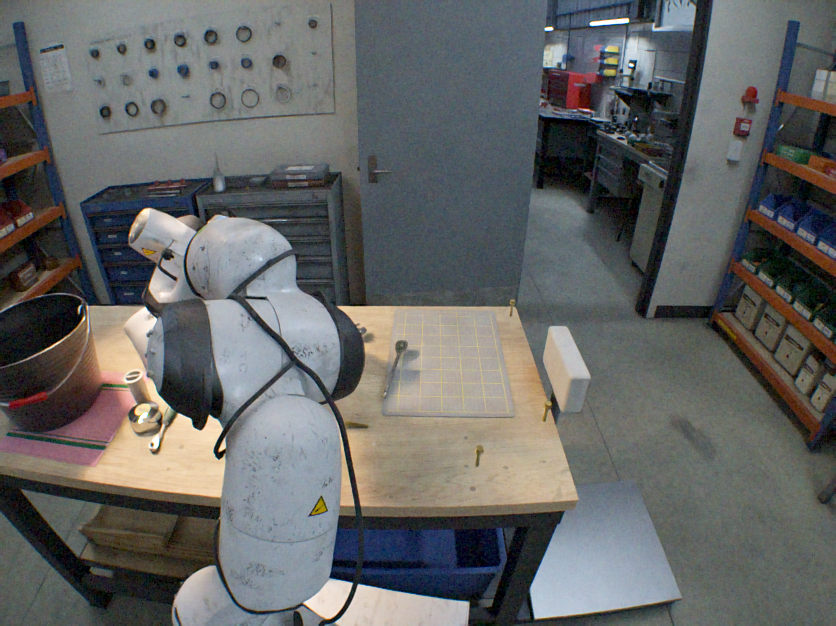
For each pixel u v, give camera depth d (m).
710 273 2.760
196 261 0.468
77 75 2.040
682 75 3.606
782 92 1.965
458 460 0.894
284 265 0.457
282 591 0.349
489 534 1.260
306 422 0.356
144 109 2.170
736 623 1.212
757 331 2.467
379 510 0.805
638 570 1.375
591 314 2.969
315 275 2.425
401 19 1.880
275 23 1.936
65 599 1.241
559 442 0.931
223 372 0.360
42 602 1.210
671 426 2.071
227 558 0.355
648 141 3.980
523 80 2.105
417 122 2.152
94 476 0.802
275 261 0.441
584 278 3.417
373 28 1.885
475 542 1.376
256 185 2.265
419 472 0.868
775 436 1.956
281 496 0.336
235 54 2.054
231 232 0.442
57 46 1.937
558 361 1.017
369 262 2.515
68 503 1.595
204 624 0.377
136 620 1.231
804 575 1.312
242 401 0.364
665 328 2.826
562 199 5.118
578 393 0.956
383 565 1.304
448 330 1.287
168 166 2.361
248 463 0.338
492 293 2.741
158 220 0.693
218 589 0.369
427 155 2.248
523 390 1.076
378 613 0.742
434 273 2.612
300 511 0.343
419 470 0.872
